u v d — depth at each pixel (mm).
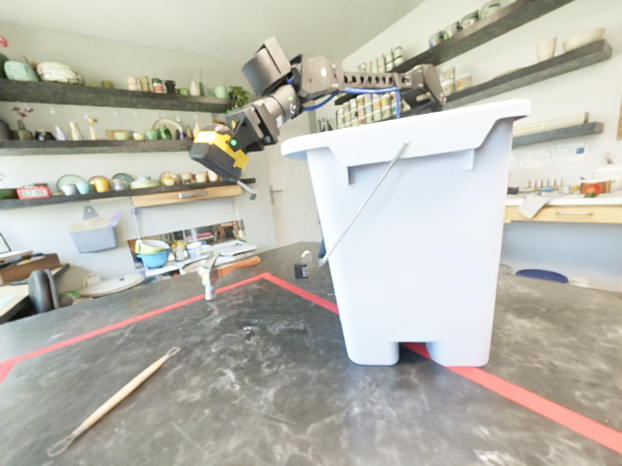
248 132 379
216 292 750
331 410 310
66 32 1805
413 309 340
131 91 1845
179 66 2224
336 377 362
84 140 1725
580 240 1561
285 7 1847
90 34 1863
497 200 288
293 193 3220
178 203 2327
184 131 2297
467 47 1758
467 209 294
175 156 2275
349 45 2476
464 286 320
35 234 1817
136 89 1880
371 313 353
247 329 522
